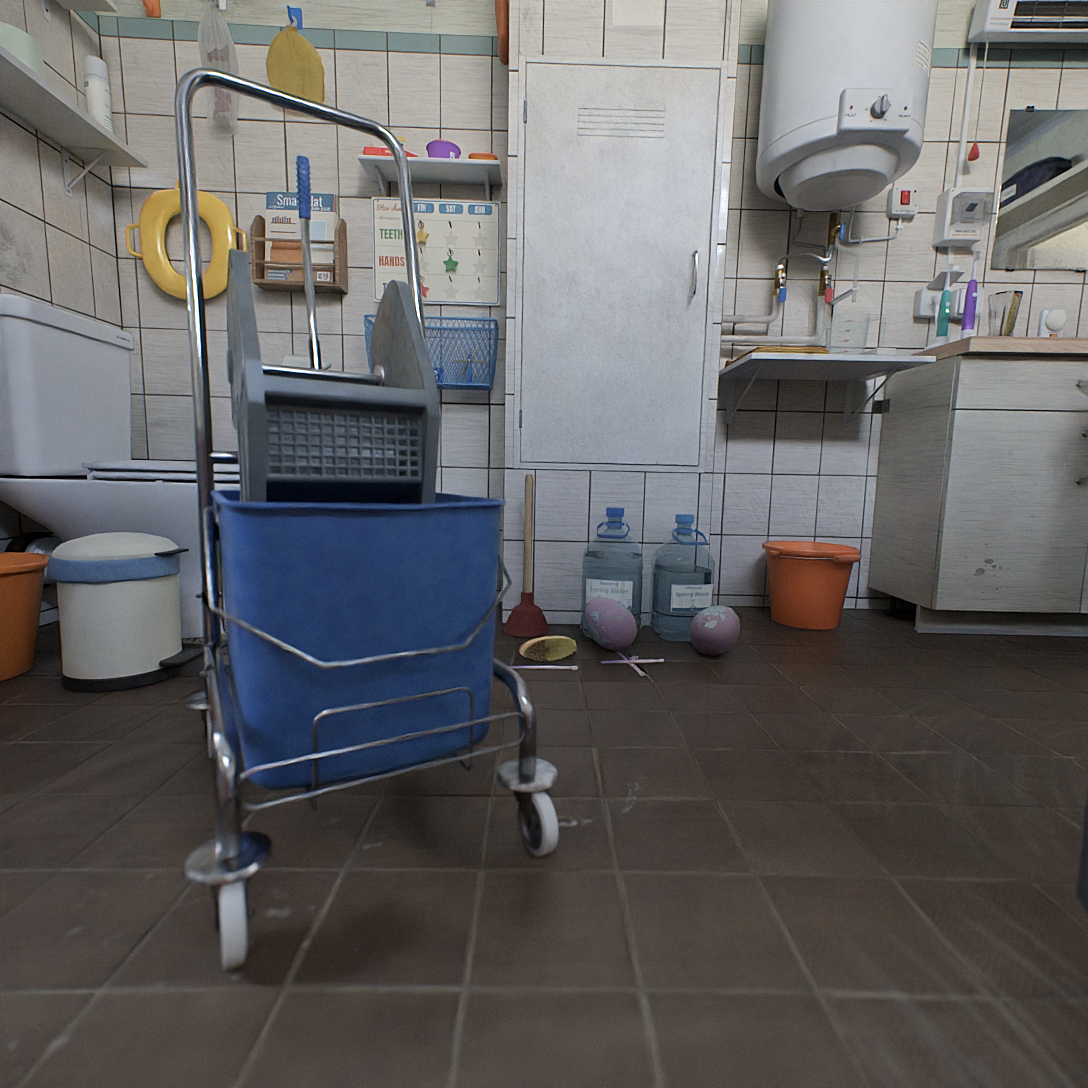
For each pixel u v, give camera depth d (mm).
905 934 605
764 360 1650
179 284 1854
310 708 612
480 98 1861
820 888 666
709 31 1592
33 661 1305
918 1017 514
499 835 745
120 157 1729
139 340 1927
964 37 1865
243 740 632
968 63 1873
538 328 1666
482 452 1984
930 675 1395
